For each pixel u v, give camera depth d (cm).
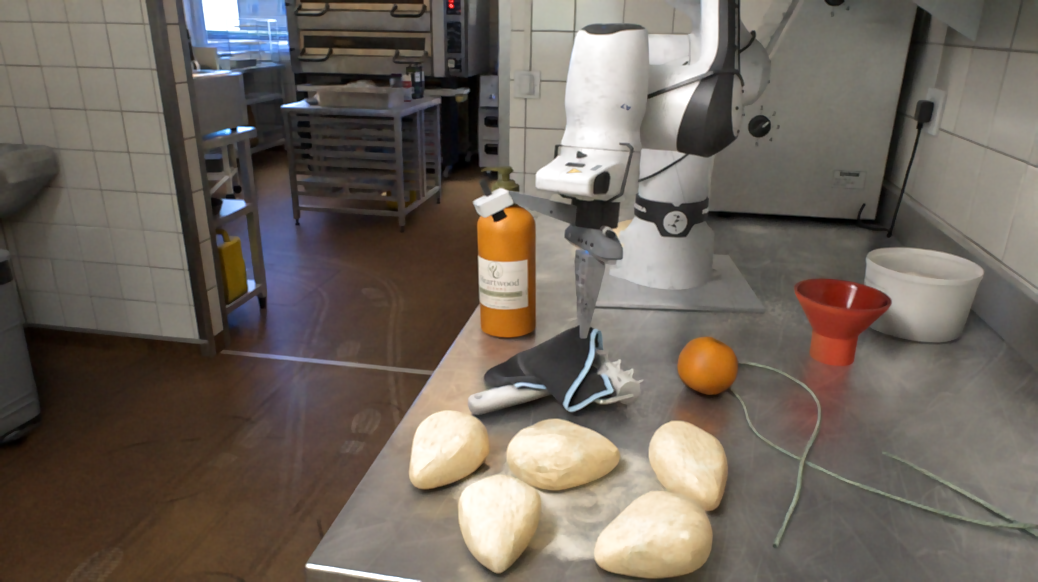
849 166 157.7
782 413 83.2
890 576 58.9
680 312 111.7
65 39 260.2
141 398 267.1
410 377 285.6
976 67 124.7
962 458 75.1
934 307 99.8
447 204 551.7
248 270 402.6
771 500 68.0
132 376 283.2
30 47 263.9
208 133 291.1
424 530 63.4
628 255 121.4
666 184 113.9
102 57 259.9
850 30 148.4
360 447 238.7
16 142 279.2
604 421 81.0
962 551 61.8
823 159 158.2
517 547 58.4
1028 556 61.3
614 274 123.9
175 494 214.0
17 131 277.4
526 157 243.8
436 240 462.0
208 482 219.7
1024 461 74.7
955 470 73.0
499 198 77.0
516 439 69.4
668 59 107.3
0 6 260.4
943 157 135.7
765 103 156.4
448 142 618.8
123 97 264.0
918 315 100.9
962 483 71.0
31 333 311.5
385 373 288.5
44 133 275.5
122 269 290.9
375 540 62.1
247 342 314.0
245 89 738.5
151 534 197.4
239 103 310.7
